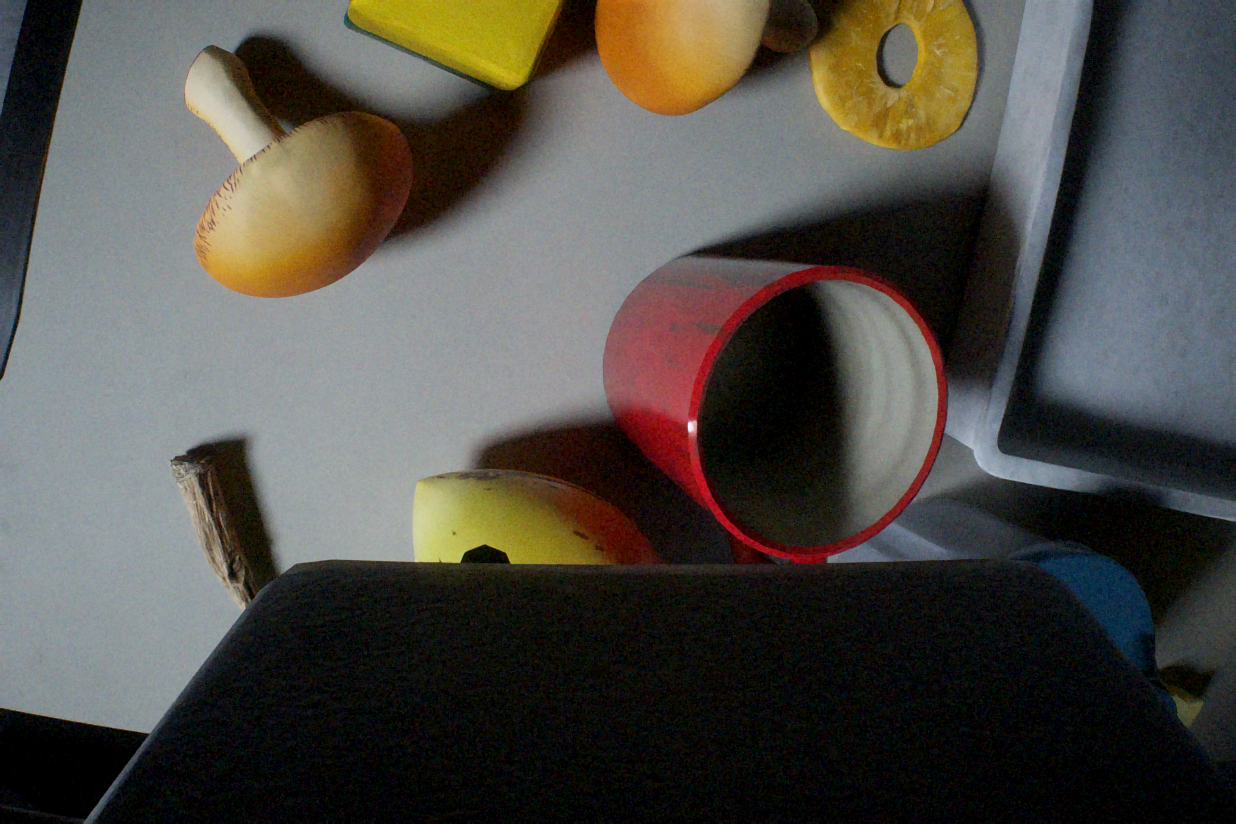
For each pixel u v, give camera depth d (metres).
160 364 0.295
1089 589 0.320
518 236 0.323
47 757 0.796
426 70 0.303
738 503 0.305
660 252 0.338
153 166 0.283
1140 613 0.332
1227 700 0.497
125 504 0.300
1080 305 0.395
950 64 0.351
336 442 0.318
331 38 0.291
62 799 0.807
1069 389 0.402
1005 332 0.337
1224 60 0.398
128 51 0.273
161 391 0.297
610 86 0.321
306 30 0.288
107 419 0.293
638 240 0.335
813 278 0.255
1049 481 0.356
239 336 0.302
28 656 0.298
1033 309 0.388
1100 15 0.371
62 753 0.800
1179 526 0.450
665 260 0.340
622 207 0.331
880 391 0.304
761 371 0.351
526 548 0.281
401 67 0.300
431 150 0.308
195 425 0.302
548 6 0.277
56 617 0.299
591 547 0.287
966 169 0.369
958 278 0.378
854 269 0.259
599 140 0.324
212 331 0.299
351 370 0.315
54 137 0.271
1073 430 0.407
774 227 0.349
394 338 0.317
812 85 0.343
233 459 0.308
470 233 0.318
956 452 0.394
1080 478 0.361
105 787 0.819
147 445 0.299
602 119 0.323
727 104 0.335
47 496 0.291
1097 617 0.325
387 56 0.298
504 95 0.306
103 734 0.810
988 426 0.341
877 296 0.271
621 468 0.350
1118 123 0.384
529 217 0.322
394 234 0.310
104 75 0.272
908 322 0.272
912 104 0.350
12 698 0.298
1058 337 0.395
